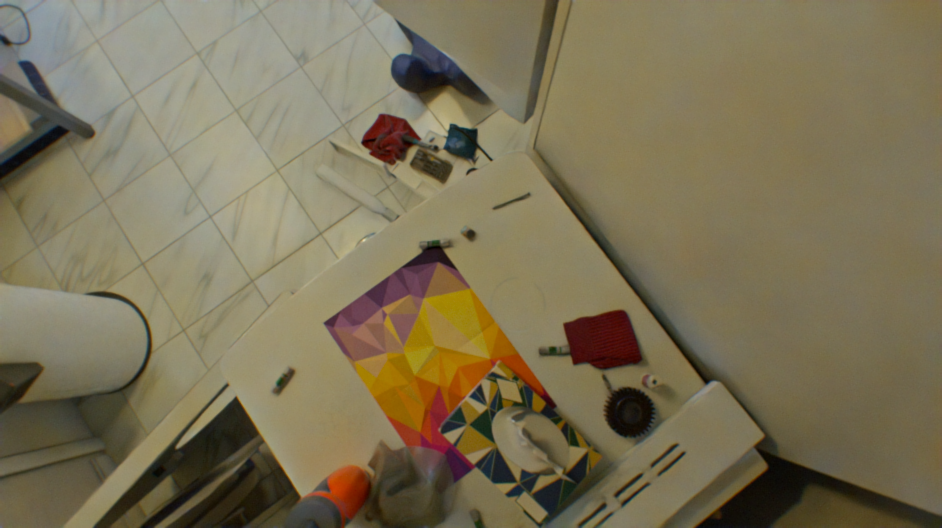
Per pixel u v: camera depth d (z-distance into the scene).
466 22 0.786
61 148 2.057
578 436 0.849
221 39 2.113
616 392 0.912
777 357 0.707
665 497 0.871
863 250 0.449
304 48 2.099
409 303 0.961
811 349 0.620
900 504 0.842
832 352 0.585
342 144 1.907
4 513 1.400
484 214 0.984
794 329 0.626
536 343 0.946
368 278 0.970
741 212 0.573
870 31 0.327
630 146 0.699
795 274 0.557
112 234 1.999
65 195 2.027
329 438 0.929
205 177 2.025
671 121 0.581
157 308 1.952
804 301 0.573
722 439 0.882
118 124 2.067
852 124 0.381
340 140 2.036
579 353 0.934
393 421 0.930
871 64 0.340
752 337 0.735
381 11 2.116
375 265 0.974
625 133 0.689
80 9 2.149
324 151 2.031
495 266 0.969
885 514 0.845
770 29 0.392
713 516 0.976
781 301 0.613
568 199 1.065
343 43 2.098
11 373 1.308
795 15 0.366
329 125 2.047
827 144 0.413
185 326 1.939
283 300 1.191
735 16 0.413
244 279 1.961
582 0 0.583
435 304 0.960
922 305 0.428
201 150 2.042
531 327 0.951
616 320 0.941
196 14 2.133
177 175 2.029
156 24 2.130
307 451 0.926
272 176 2.020
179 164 2.036
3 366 1.312
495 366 0.887
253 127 2.052
